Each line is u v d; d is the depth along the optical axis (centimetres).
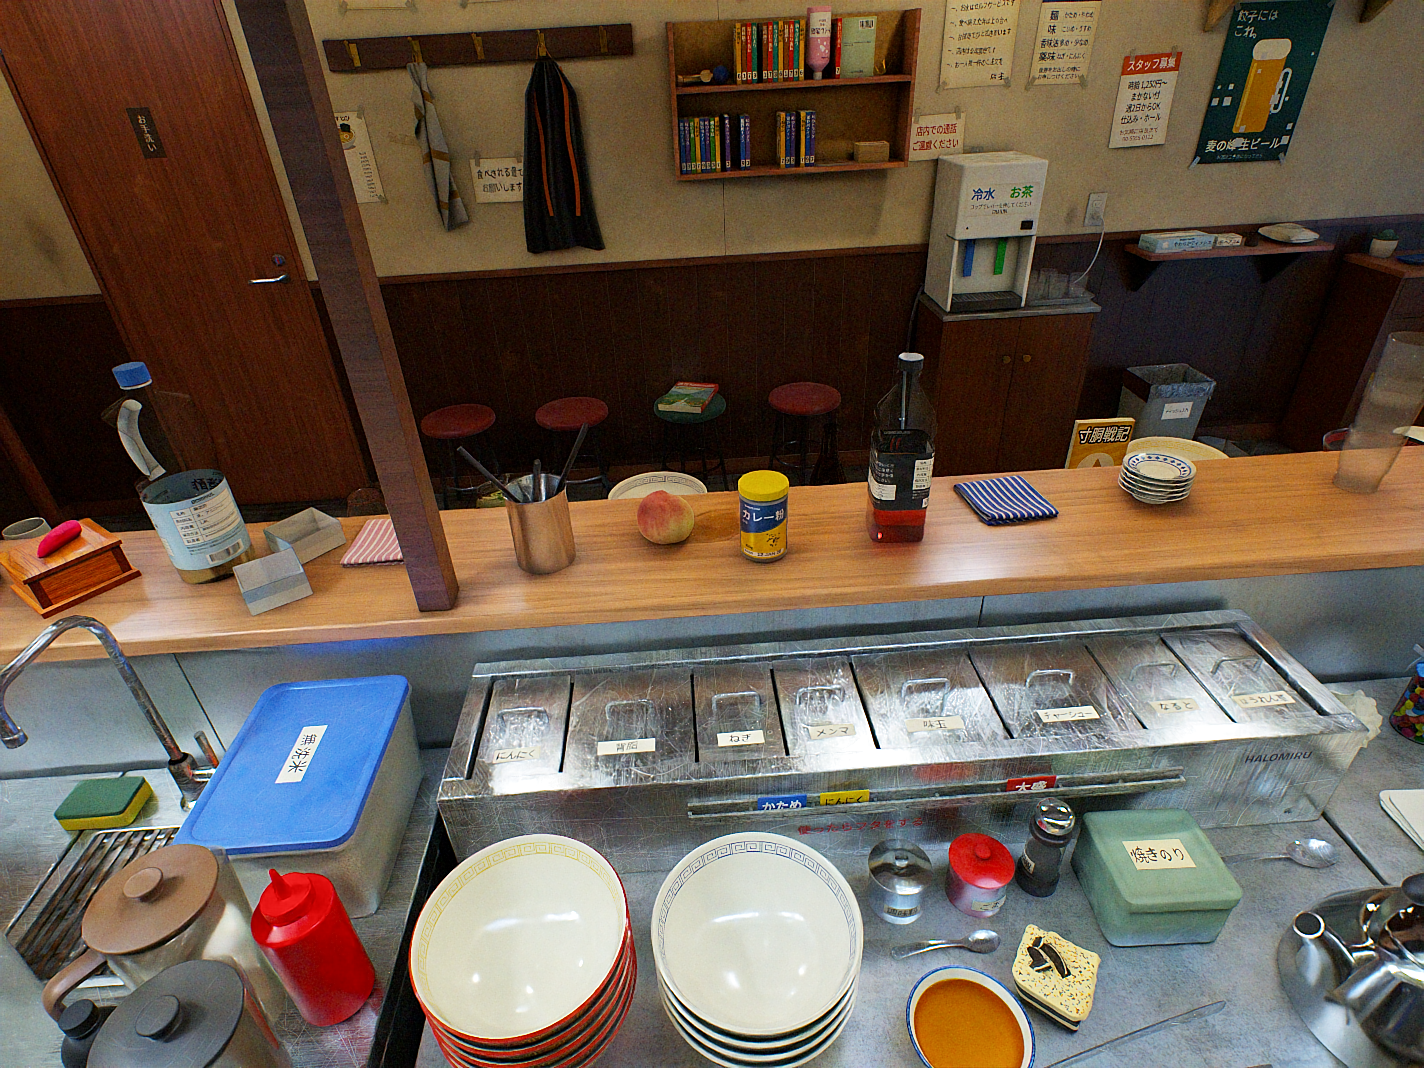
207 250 296.8
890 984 84.9
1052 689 99.8
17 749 114.6
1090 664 103.4
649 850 95.5
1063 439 323.9
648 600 104.8
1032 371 307.1
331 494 354.8
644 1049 80.5
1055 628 108.9
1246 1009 81.0
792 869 83.2
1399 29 278.5
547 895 82.3
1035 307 297.0
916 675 103.2
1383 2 266.9
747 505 106.7
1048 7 269.0
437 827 106.8
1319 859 94.7
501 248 302.1
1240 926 88.5
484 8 261.1
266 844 84.1
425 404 334.3
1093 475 128.2
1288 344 340.6
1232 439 364.0
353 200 80.8
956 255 282.6
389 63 266.4
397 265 303.4
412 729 116.7
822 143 287.7
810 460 358.1
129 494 349.4
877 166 279.1
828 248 308.6
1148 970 84.8
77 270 298.1
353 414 335.0
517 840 81.8
